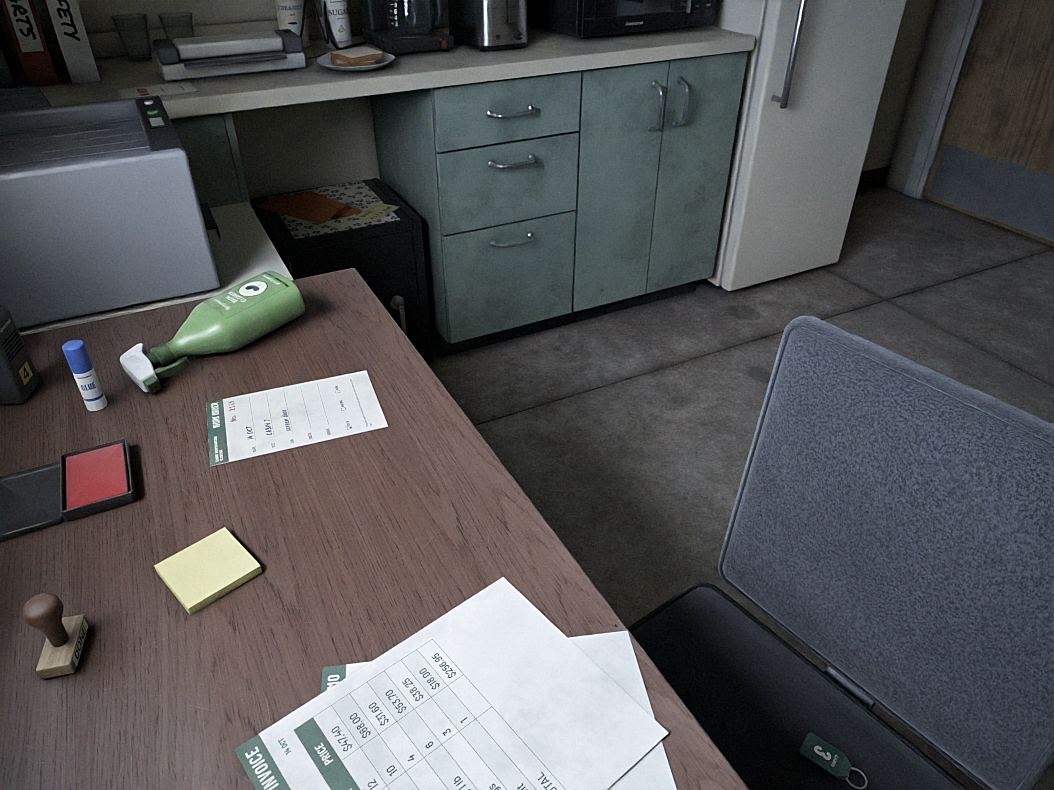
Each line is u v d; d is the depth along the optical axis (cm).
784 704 93.1
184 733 61.5
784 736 89.8
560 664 66.5
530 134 212.0
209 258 128.8
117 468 86.8
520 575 75.2
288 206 222.8
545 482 197.0
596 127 220.6
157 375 101.7
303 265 207.6
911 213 350.9
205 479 87.3
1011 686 77.2
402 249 219.0
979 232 332.2
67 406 99.3
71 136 135.6
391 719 62.2
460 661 66.8
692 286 284.8
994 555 75.2
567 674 65.7
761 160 250.7
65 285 120.5
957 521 77.3
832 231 286.0
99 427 95.5
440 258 222.9
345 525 81.0
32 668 66.6
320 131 241.7
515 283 236.3
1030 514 70.5
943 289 287.1
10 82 173.1
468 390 232.1
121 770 59.0
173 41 182.7
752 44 228.4
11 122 138.1
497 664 66.5
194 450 91.7
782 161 255.3
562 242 236.4
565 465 202.6
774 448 93.5
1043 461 68.9
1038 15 299.0
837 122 257.8
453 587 74.0
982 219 341.2
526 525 80.9
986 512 74.2
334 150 246.8
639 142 230.3
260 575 75.3
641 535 181.1
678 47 217.1
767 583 101.1
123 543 79.0
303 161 244.1
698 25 234.4
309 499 84.4
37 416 97.5
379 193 233.2
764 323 265.9
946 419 75.2
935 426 76.1
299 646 68.4
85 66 178.1
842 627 92.4
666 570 172.0
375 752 59.9
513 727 61.6
